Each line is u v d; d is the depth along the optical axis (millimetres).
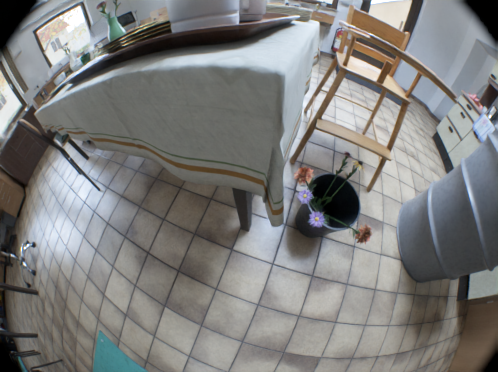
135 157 995
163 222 797
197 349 528
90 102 152
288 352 527
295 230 786
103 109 162
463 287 416
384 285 634
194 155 186
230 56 93
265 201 243
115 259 694
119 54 113
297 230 785
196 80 102
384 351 446
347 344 515
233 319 606
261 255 736
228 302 641
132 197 859
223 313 618
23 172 822
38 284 462
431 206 511
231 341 557
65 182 927
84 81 146
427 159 1054
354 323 564
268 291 664
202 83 104
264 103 106
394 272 658
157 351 496
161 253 728
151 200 851
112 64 136
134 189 883
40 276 508
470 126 505
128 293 620
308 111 1190
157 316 587
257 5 162
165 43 106
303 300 641
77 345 360
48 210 794
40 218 748
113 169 958
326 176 614
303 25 233
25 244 535
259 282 683
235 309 627
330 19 1225
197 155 185
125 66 119
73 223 765
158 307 608
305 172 501
